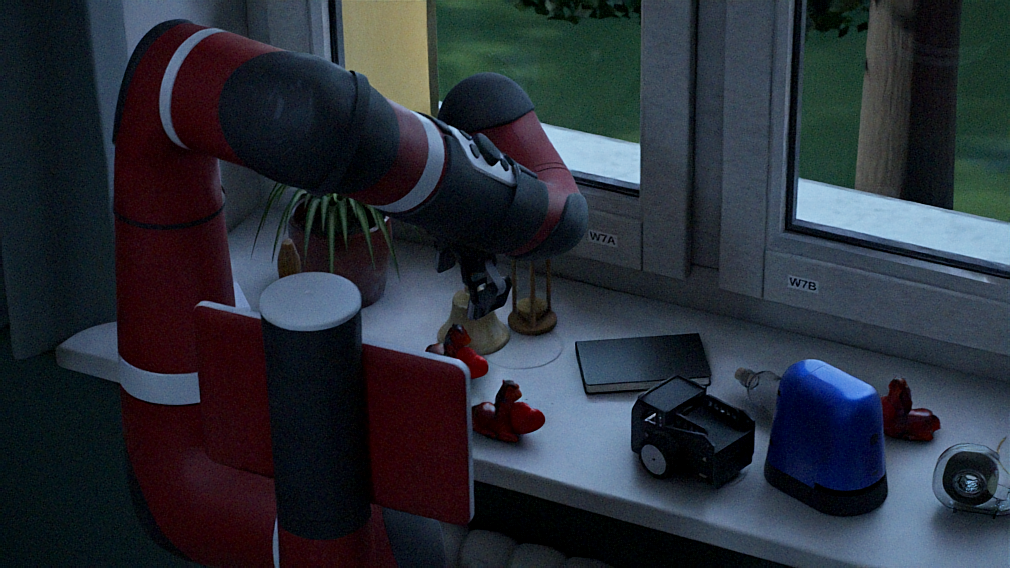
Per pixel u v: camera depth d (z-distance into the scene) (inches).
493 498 116.72
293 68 82.60
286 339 82.41
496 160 89.85
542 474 107.51
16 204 109.25
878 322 113.46
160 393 90.39
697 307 118.52
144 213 87.55
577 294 119.68
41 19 106.92
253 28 122.22
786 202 114.12
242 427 88.14
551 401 112.14
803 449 104.59
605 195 117.80
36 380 126.39
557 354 115.34
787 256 113.96
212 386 87.85
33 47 106.94
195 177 88.05
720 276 116.05
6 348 126.25
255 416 87.62
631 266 117.97
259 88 82.42
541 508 115.73
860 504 104.49
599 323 117.51
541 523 116.16
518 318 117.22
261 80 82.55
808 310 115.87
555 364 114.65
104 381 124.30
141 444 91.62
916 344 114.19
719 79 112.15
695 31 111.24
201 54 84.34
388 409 84.99
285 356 82.80
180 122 84.61
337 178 82.95
